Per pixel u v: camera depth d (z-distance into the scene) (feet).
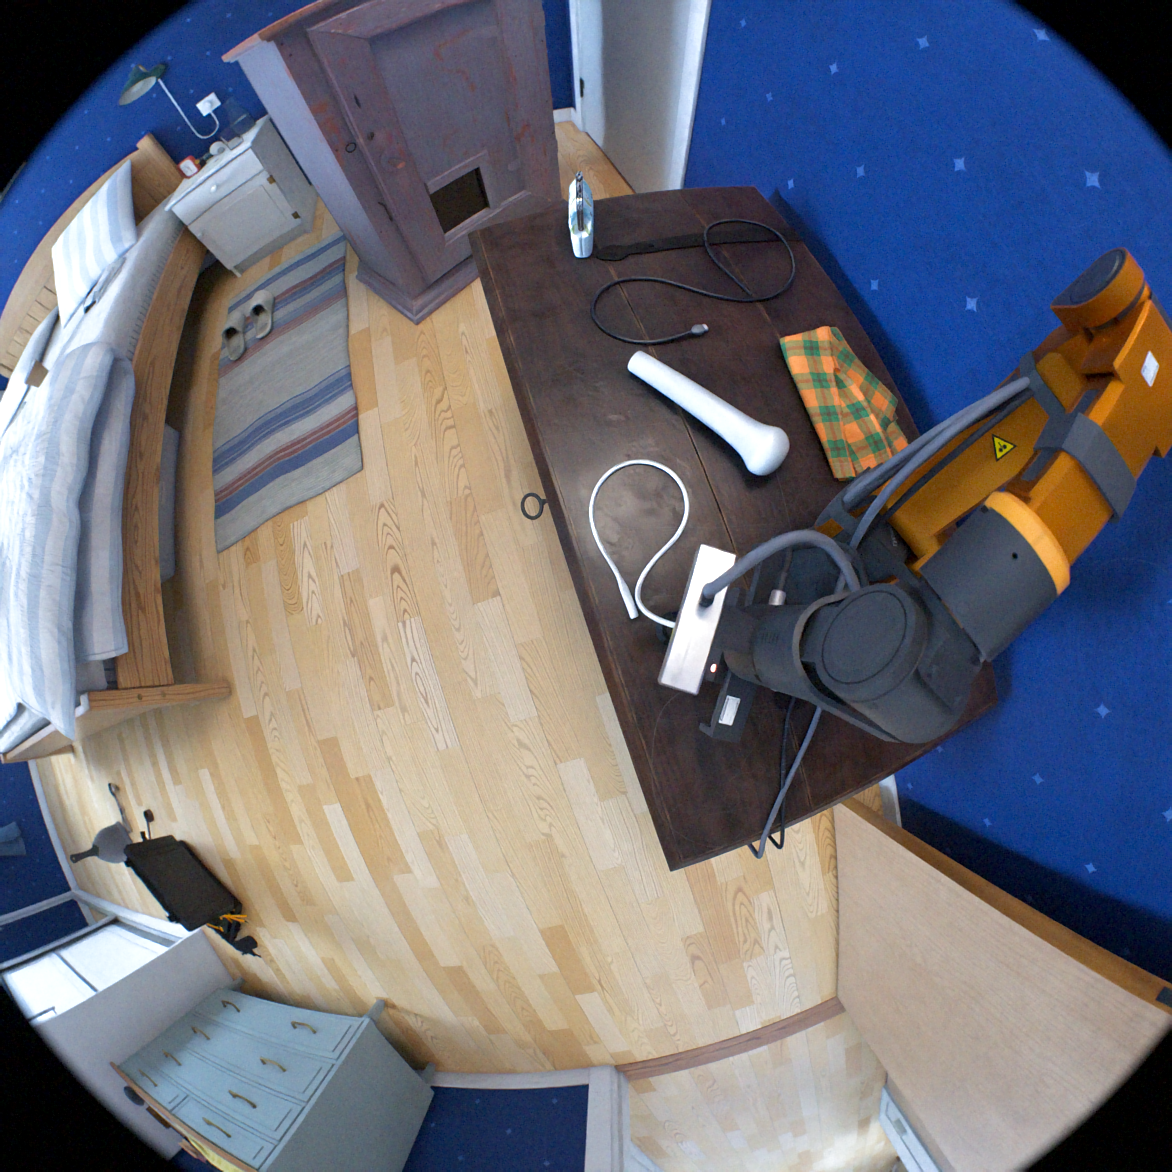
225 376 3.440
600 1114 1.988
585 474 1.558
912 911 1.765
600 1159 1.398
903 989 1.664
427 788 3.038
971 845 1.840
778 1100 2.513
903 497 0.822
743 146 1.760
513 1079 2.566
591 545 1.531
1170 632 0.571
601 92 2.777
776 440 1.365
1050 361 0.483
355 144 1.561
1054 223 0.507
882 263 1.436
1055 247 0.569
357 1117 1.293
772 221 1.704
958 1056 0.859
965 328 1.187
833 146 1.198
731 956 2.844
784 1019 2.715
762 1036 2.689
